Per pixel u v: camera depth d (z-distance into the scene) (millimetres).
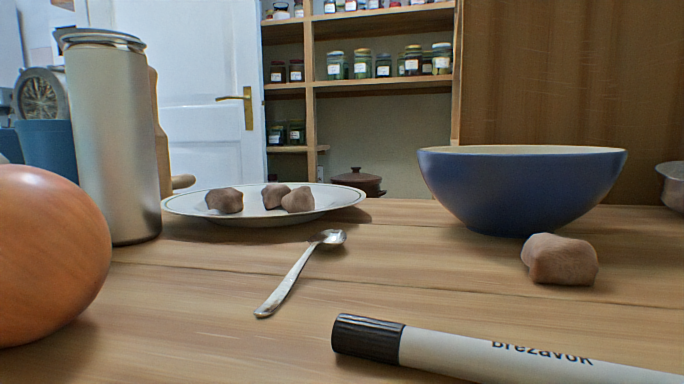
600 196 280
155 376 142
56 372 145
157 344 164
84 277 159
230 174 1734
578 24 437
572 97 451
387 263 259
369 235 329
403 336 141
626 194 454
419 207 445
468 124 487
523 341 160
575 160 254
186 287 224
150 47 1731
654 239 301
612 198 458
